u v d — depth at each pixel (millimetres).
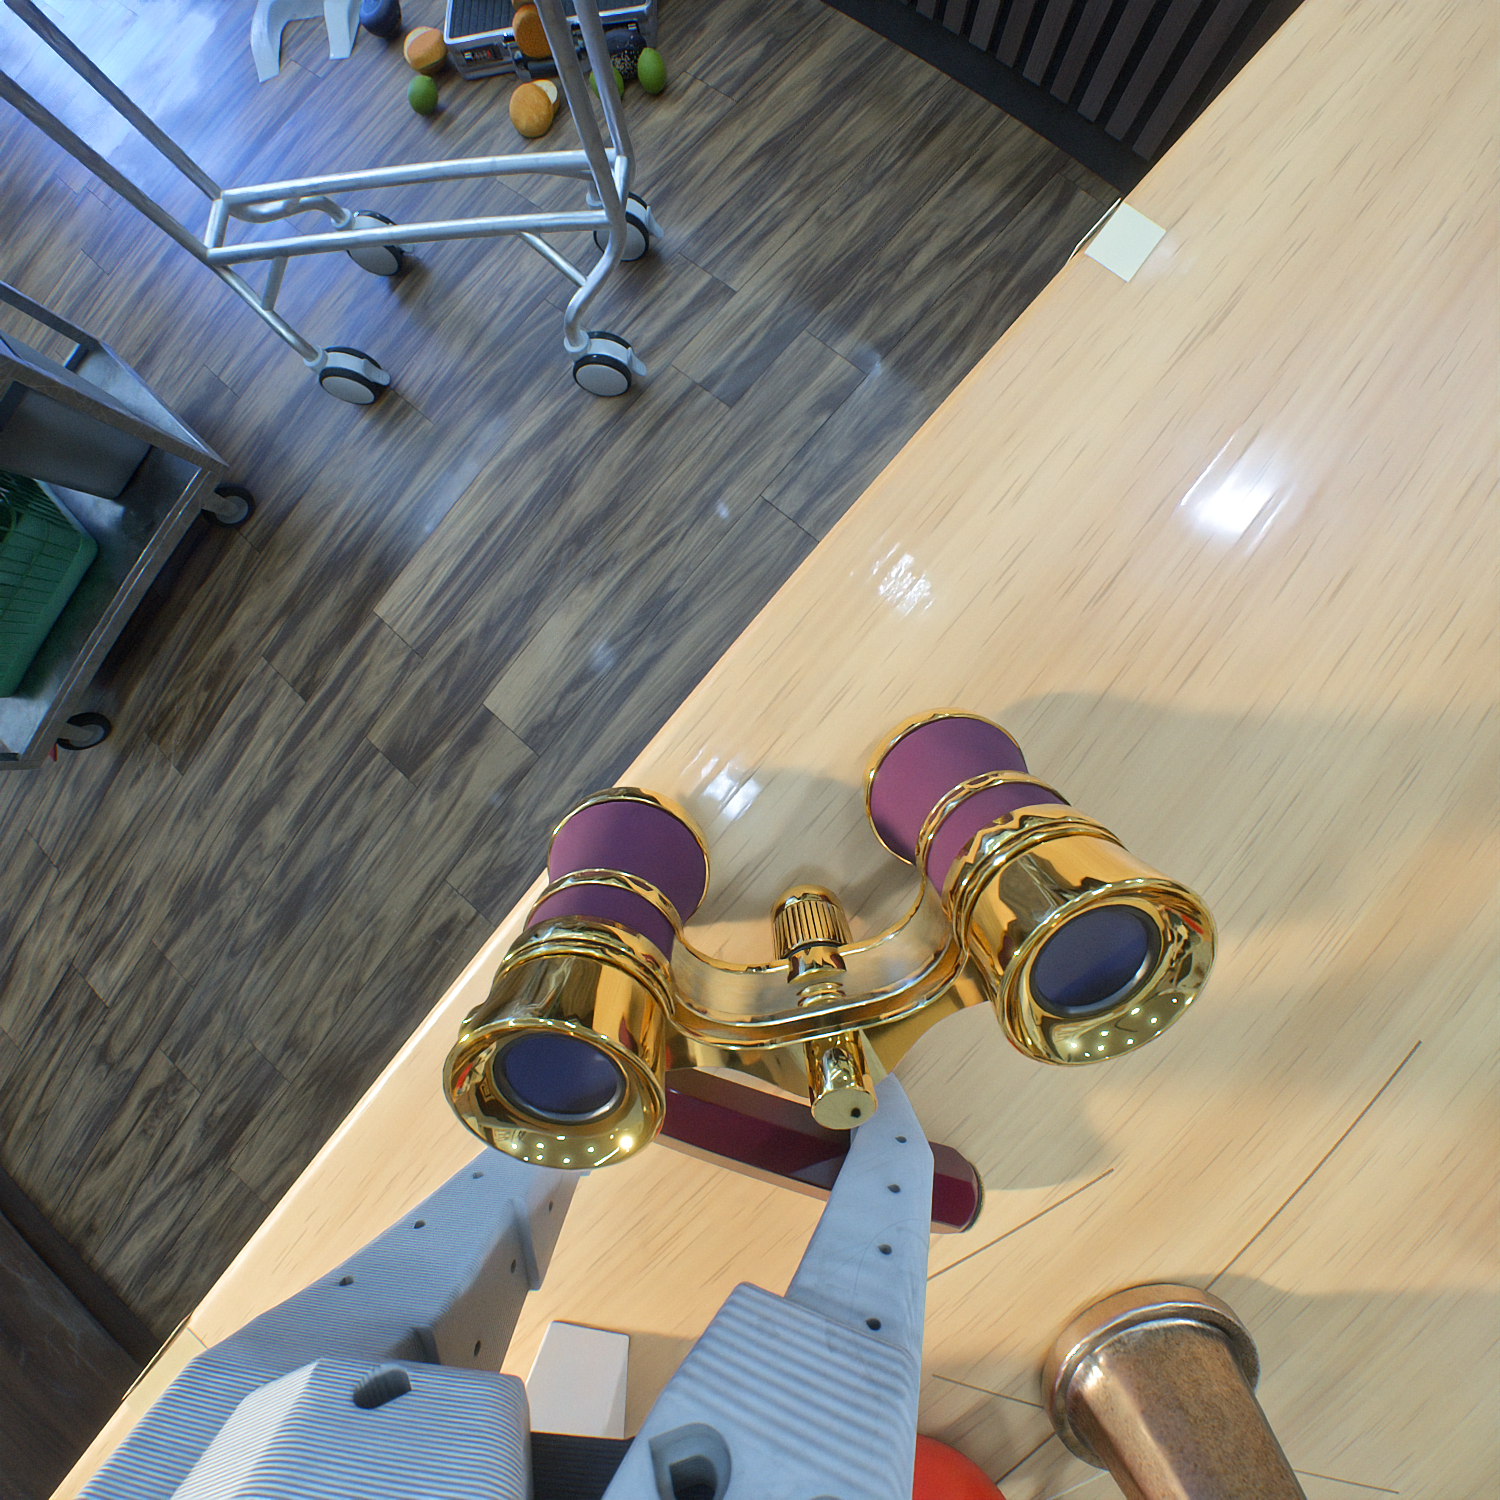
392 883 1000
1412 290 104
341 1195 118
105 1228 1045
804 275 961
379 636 1003
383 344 1007
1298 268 106
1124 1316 101
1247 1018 106
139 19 1059
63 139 531
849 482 956
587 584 980
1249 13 613
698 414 971
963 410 110
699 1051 70
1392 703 105
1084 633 109
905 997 73
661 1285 113
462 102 1002
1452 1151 103
